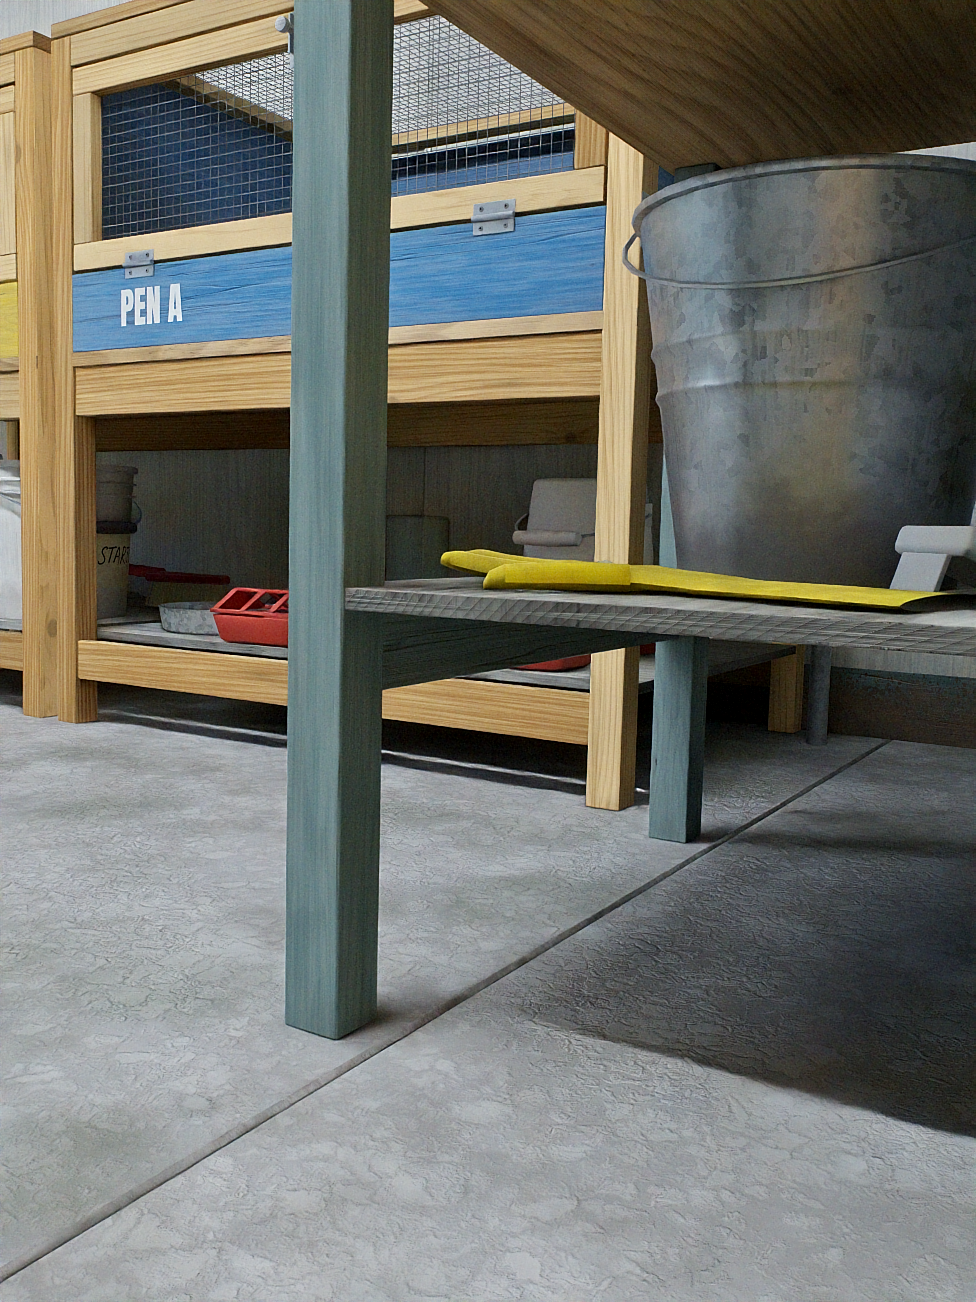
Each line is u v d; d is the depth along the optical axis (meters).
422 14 1.252
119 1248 0.457
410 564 2.059
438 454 2.018
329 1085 0.594
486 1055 0.633
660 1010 0.698
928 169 0.686
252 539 2.252
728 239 0.730
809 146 0.966
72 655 1.600
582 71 0.820
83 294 1.539
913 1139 0.556
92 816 1.114
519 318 1.207
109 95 1.518
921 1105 0.590
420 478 2.035
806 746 1.583
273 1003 0.694
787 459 0.739
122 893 0.889
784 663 1.681
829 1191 0.510
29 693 1.653
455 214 1.238
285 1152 0.530
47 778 1.270
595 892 0.922
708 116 0.903
